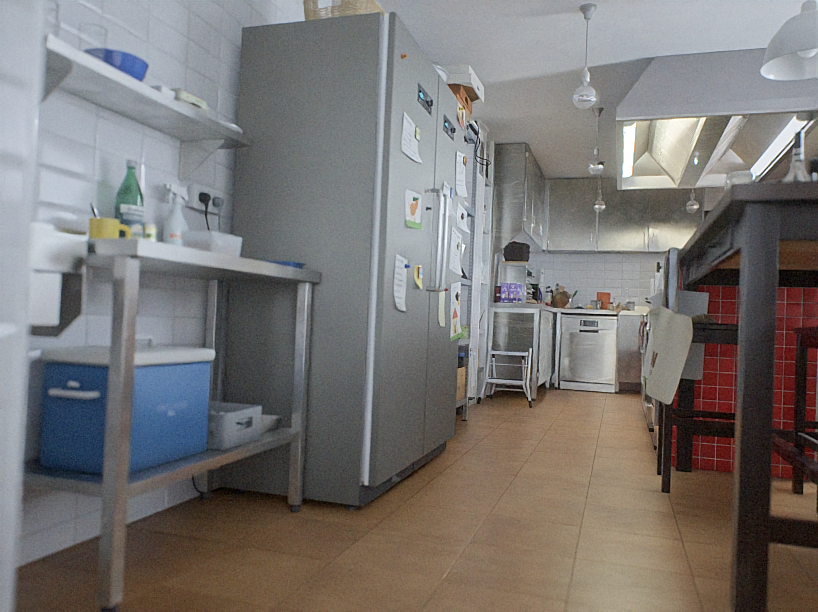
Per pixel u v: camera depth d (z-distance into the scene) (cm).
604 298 738.6
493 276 626.9
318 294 245.8
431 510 246.4
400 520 232.6
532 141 620.3
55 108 183.2
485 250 623.1
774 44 299.0
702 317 301.1
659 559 204.2
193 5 239.5
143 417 167.4
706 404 339.2
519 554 203.3
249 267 194.3
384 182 239.1
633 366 709.5
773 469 328.7
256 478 251.4
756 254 165.9
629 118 406.5
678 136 479.9
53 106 182.6
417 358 280.1
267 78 255.7
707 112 392.7
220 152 258.6
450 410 338.9
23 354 84.0
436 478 296.8
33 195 84.5
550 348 709.9
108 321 204.9
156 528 213.1
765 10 350.9
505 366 621.9
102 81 176.4
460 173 341.7
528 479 302.4
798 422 297.0
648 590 179.5
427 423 298.4
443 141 308.0
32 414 179.4
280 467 248.4
